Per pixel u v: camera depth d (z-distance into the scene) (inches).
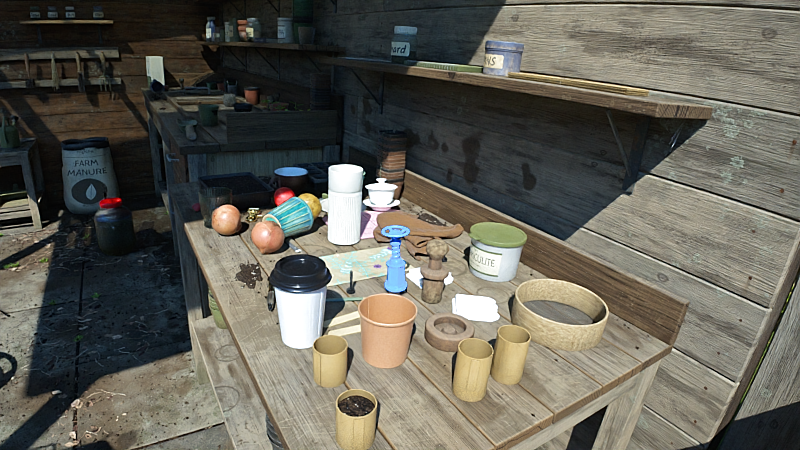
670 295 30.46
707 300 29.30
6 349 69.22
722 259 28.11
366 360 27.29
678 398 31.82
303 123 68.94
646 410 34.27
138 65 132.64
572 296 34.83
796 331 27.34
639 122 31.57
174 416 61.09
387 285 34.68
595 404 28.81
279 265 26.98
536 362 28.47
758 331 26.60
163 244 113.17
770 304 25.84
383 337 25.87
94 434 56.22
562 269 38.33
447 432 22.57
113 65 128.88
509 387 26.11
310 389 24.81
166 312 84.69
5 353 68.43
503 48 35.75
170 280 96.09
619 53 32.20
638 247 33.34
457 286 37.32
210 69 144.46
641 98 25.13
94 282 92.59
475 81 35.22
